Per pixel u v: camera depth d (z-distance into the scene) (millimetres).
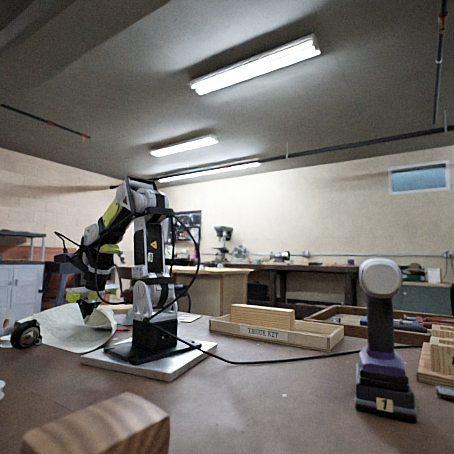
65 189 5888
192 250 7073
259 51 2557
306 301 5385
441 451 362
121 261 6433
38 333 732
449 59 2619
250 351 733
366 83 2986
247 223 6340
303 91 3157
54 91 3243
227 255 6534
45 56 2287
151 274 675
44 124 4072
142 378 555
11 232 4624
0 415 420
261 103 3425
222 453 346
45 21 1981
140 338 652
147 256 690
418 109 3476
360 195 5176
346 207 5284
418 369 578
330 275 5324
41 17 2019
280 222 5938
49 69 2446
